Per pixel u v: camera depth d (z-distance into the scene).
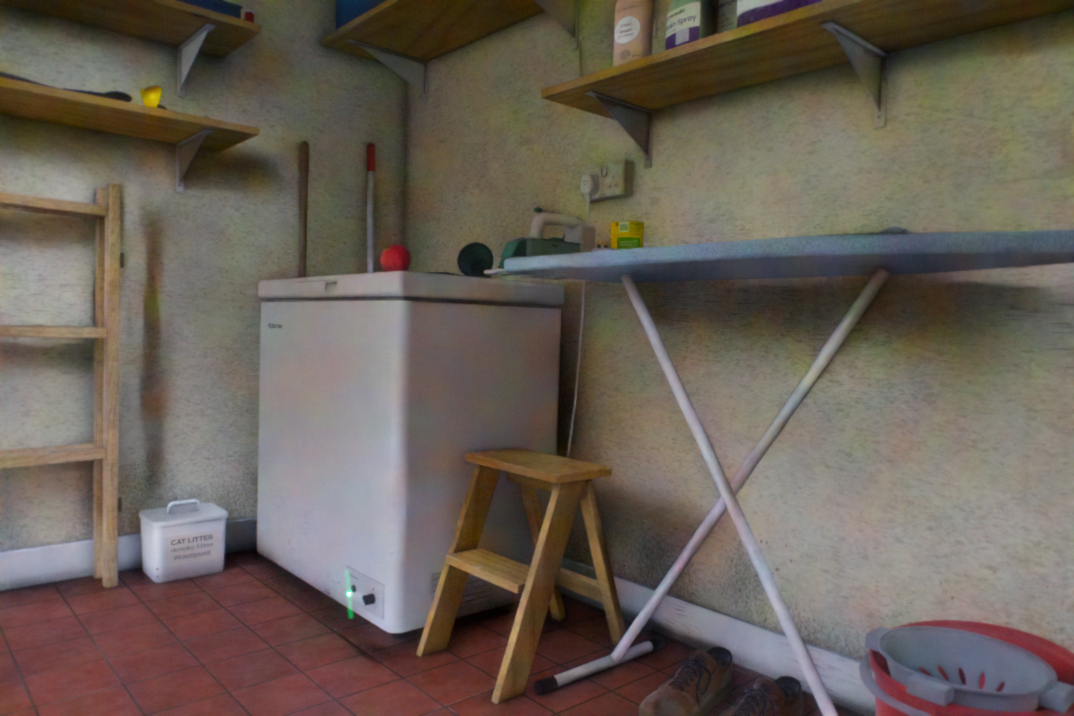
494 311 1.844
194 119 1.994
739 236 1.715
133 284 2.191
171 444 2.282
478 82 2.432
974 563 1.353
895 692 1.051
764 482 1.669
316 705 1.464
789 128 1.621
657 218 1.890
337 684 1.553
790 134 1.619
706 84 1.685
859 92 1.507
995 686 1.119
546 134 2.193
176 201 2.256
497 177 2.362
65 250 2.075
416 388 1.710
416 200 2.704
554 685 1.546
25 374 2.029
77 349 2.107
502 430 1.880
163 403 2.262
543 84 2.202
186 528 2.137
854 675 1.504
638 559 1.940
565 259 1.473
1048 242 0.968
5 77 1.731
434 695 1.520
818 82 1.571
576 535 2.108
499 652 1.733
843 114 1.532
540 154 2.213
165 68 2.216
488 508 1.800
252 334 2.426
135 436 2.216
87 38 2.082
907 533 1.441
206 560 2.181
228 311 2.373
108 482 2.041
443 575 1.735
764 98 1.665
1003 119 1.316
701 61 1.543
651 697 1.438
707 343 1.781
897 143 1.452
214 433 2.364
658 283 1.889
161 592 2.037
